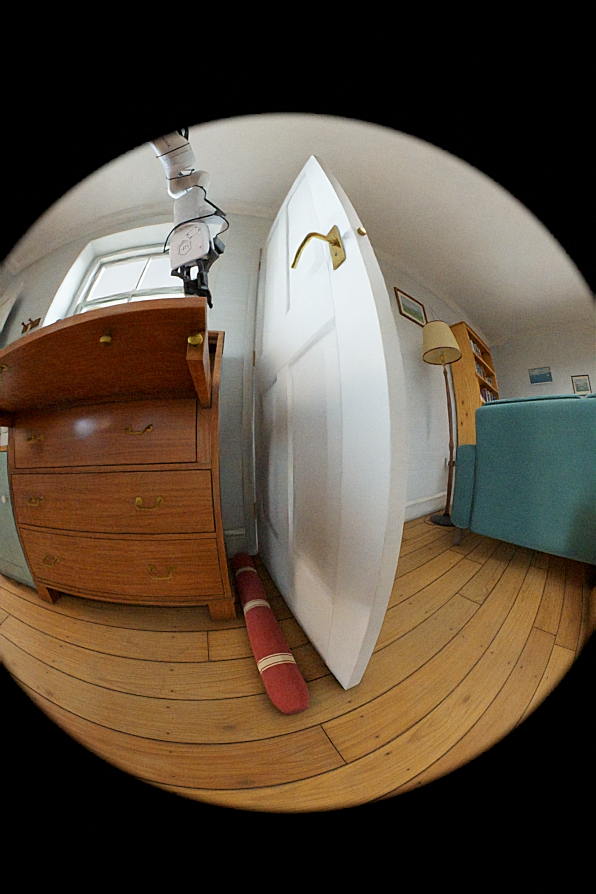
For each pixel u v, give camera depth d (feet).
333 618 1.158
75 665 0.478
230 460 3.227
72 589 1.162
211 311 2.917
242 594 2.026
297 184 1.141
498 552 2.229
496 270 2.470
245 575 2.369
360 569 0.948
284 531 2.061
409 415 4.546
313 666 1.201
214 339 2.395
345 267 0.864
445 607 1.574
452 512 3.007
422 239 2.967
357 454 0.987
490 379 5.575
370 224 3.037
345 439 1.076
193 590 1.676
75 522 1.245
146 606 1.720
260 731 0.548
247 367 3.176
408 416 4.533
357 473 0.991
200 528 1.693
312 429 1.455
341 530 1.123
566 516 0.882
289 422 1.886
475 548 2.638
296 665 1.108
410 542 3.476
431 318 5.051
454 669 0.741
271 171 1.370
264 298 2.825
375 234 3.411
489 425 2.259
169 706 0.598
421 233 2.730
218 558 1.762
